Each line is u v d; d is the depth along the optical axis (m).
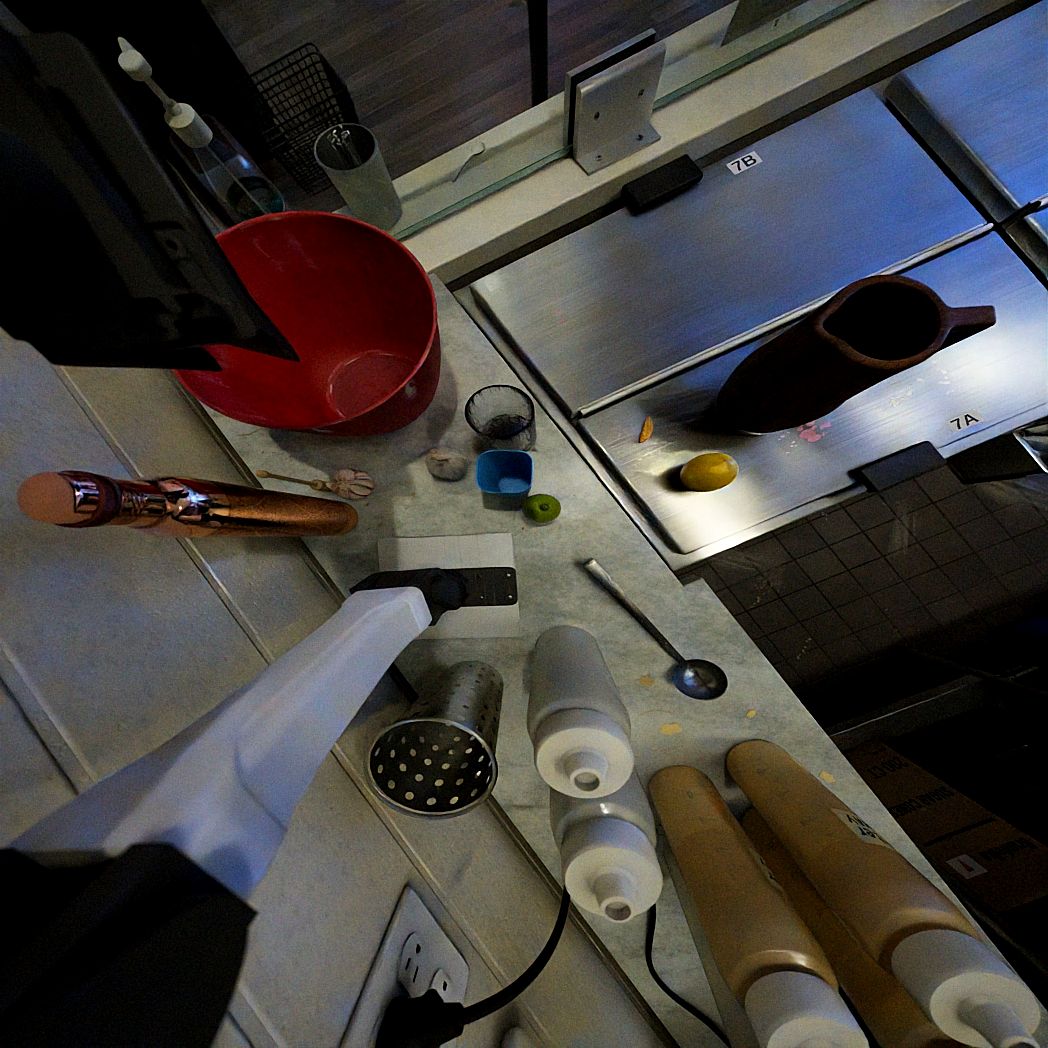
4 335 0.308
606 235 0.438
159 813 0.097
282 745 0.131
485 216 0.433
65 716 0.192
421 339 0.396
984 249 0.408
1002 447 0.511
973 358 0.409
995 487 1.233
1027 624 1.183
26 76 0.090
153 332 0.128
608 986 0.408
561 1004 0.338
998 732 0.896
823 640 1.276
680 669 0.416
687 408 0.432
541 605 0.431
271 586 0.376
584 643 0.428
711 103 0.414
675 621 0.420
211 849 0.096
